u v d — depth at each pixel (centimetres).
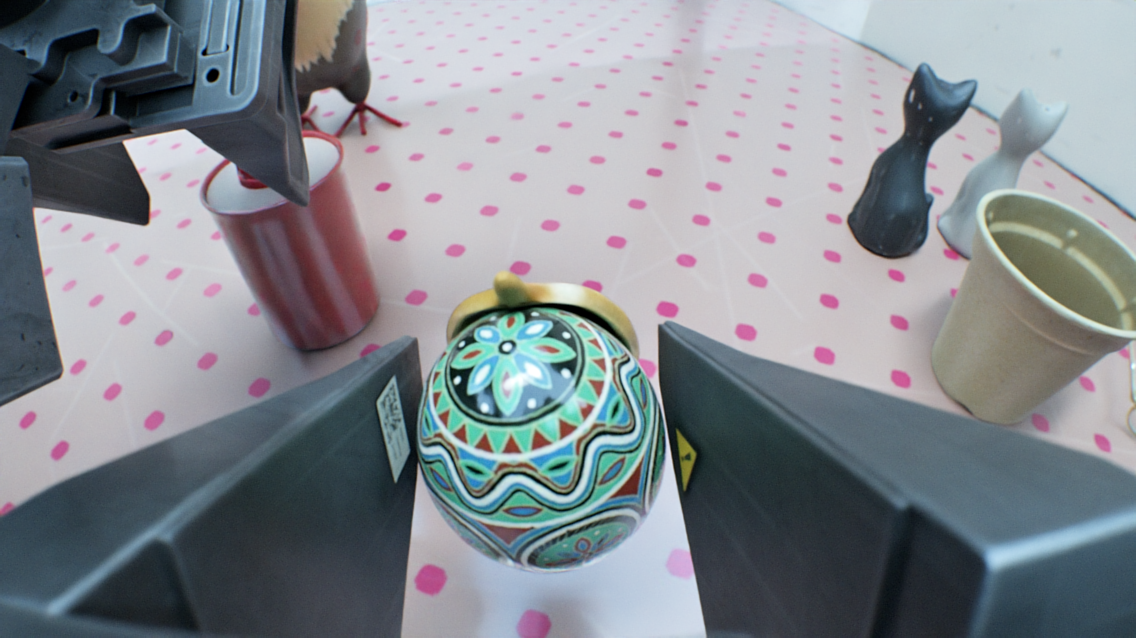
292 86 15.4
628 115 42.6
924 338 26.4
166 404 23.9
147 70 8.7
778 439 5.2
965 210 29.9
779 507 5.2
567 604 18.3
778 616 5.2
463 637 17.5
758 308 28.0
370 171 37.5
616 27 58.3
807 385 5.8
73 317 28.2
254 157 12.6
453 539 20.0
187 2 9.9
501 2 66.3
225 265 30.9
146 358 25.9
